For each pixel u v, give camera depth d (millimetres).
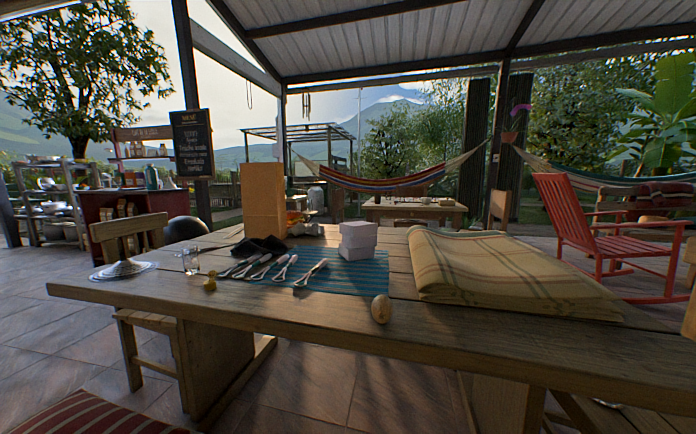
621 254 1962
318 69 4129
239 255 855
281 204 1053
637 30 3121
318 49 3660
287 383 1265
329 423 1061
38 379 1336
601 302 466
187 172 2713
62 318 1893
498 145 3708
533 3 2794
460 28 3214
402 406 1132
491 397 843
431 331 430
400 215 2272
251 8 3029
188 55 2480
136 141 2914
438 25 3146
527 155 3634
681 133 4739
